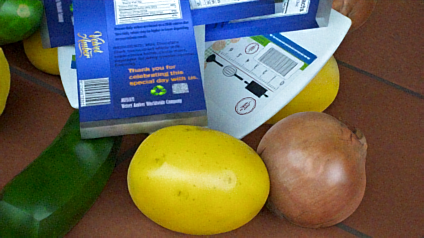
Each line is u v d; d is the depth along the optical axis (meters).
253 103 0.856
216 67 0.893
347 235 0.821
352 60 1.029
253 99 0.858
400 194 0.871
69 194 0.753
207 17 0.878
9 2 0.846
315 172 0.780
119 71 0.822
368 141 0.925
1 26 0.851
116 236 0.785
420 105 0.982
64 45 0.870
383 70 1.022
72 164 0.768
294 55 0.870
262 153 0.803
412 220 0.846
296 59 0.867
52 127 0.880
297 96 0.891
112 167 0.808
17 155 0.845
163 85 0.812
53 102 0.909
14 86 0.920
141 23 0.856
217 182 0.760
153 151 0.769
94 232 0.786
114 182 0.835
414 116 0.966
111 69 0.824
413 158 0.914
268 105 0.849
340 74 1.006
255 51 0.888
